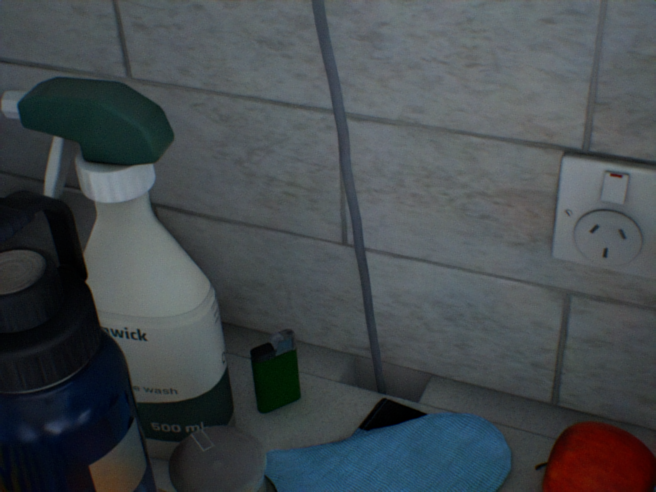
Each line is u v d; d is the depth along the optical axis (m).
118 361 0.426
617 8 0.501
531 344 0.654
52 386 0.399
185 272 0.582
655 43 0.503
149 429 0.640
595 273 0.600
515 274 0.625
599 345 0.631
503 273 0.629
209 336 0.601
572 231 0.578
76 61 0.671
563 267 0.607
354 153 0.621
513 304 0.640
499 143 0.575
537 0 0.515
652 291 0.591
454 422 0.663
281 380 0.677
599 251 0.577
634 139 0.539
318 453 0.648
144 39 0.636
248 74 0.619
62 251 0.421
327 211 0.658
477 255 0.629
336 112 0.516
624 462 0.552
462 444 0.645
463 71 0.557
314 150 0.632
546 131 0.558
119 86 0.526
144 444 0.457
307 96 0.610
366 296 0.623
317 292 0.706
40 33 0.669
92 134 0.526
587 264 0.588
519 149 0.571
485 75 0.553
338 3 0.564
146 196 0.559
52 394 0.400
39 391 0.397
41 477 0.413
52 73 0.686
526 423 0.667
